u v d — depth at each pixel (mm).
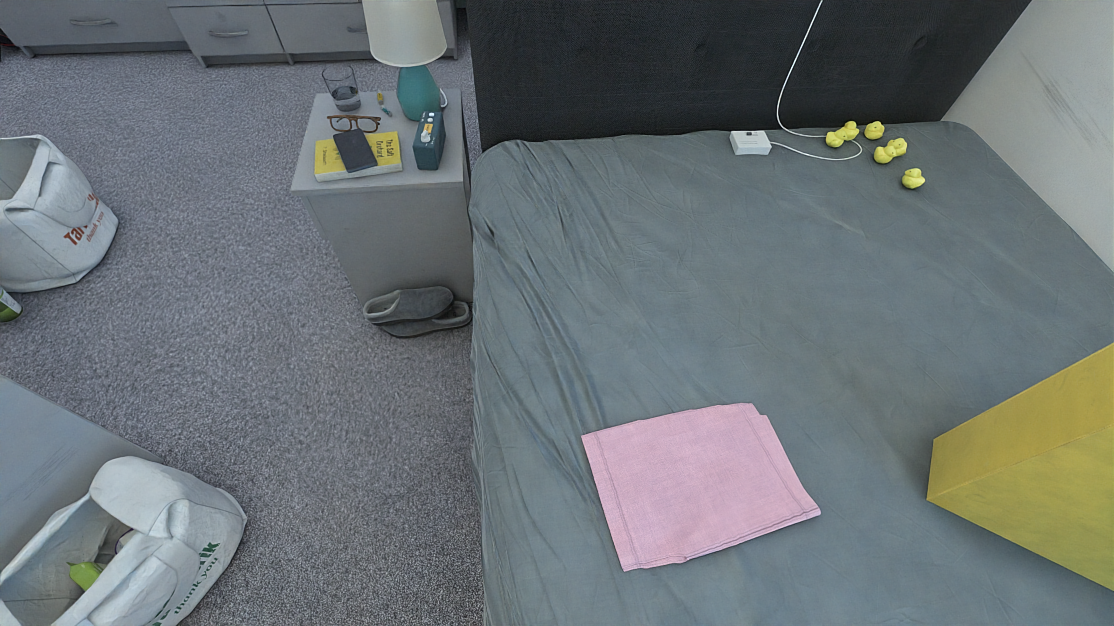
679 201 944
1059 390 508
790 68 1026
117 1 2154
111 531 1123
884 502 634
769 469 650
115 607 903
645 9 892
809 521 618
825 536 608
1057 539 567
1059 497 520
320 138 1253
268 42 2235
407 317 1435
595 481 633
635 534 599
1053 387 518
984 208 962
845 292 830
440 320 1477
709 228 907
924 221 934
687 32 937
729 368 740
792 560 592
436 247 1360
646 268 846
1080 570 586
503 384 727
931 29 1005
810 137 1077
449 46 2346
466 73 2358
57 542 1017
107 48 2343
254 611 1091
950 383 736
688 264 855
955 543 609
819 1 919
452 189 1201
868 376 740
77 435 1039
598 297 809
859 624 556
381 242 1319
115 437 1118
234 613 1088
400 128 1287
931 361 757
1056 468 495
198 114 2110
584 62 976
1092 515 515
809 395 719
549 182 966
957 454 619
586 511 617
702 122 1107
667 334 769
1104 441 445
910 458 668
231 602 1099
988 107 1147
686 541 593
